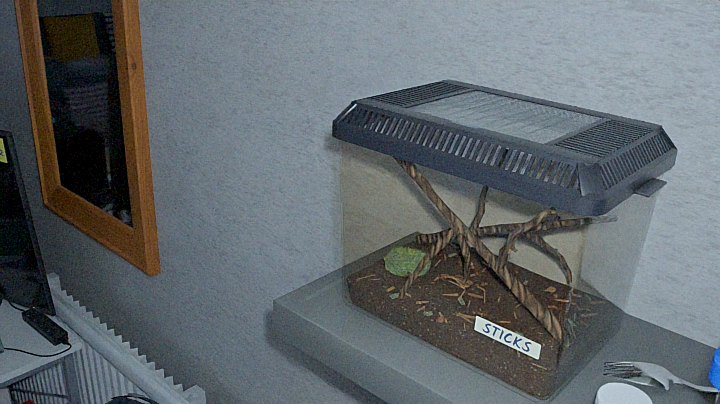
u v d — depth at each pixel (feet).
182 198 3.809
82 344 4.610
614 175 1.476
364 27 2.546
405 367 1.805
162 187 3.934
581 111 1.853
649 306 2.060
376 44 2.528
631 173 1.535
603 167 1.454
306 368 3.422
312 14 2.715
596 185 1.408
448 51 2.316
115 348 4.270
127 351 4.451
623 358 1.880
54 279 5.529
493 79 2.225
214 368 4.101
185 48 3.393
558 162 1.458
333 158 2.860
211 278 3.828
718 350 1.134
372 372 1.866
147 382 3.992
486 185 1.550
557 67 2.058
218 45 3.197
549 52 2.062
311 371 3.399
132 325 4.780
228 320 3.826
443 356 1.860
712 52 1.743
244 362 3.832
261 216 3.330
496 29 2.166
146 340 4.684
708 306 1.931
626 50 1.898
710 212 1.858
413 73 2.446
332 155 2.859
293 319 2.056
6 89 5.266
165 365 4.581
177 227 3.939
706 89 1.778
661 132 1.744
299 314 2.033
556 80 2.072
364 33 2.554
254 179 3.287
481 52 2.228
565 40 2.016
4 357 4.344
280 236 3.267
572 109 1.870
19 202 4.111
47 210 5.332
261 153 3.193
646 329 2.027
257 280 3.509
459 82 2.141
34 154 5.207
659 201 1.951
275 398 3.709
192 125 3.537
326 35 2.693
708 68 1.760
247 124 3.207
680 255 1.950
